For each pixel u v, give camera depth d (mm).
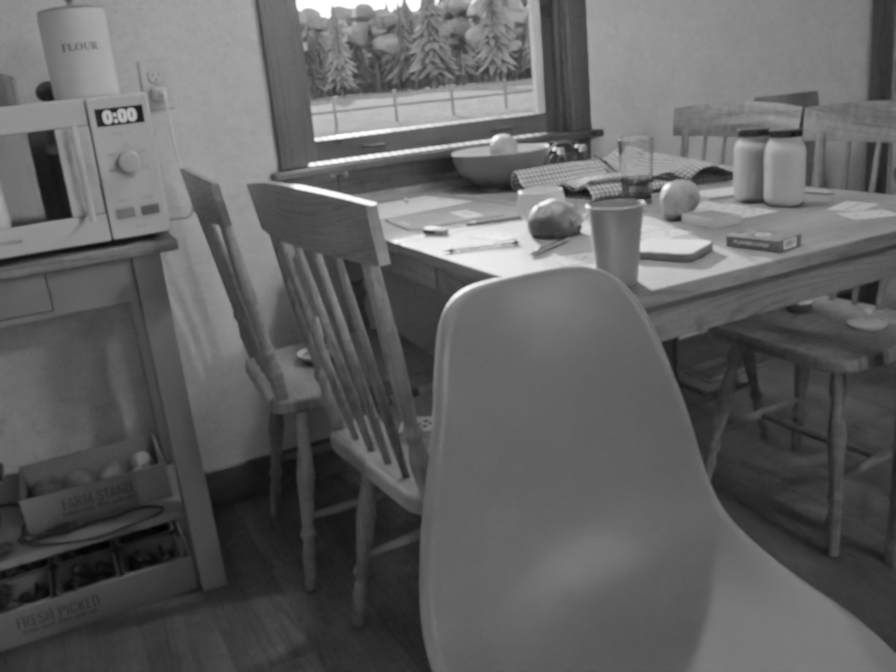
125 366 2014
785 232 1264
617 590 1009
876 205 1505
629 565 1027
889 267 1423
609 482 1031
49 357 1927
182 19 1886
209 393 2128
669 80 2570
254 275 2110
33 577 1806
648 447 1026
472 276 1314
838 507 1708
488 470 937
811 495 1981
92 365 1977
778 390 2613
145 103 1517
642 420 1013
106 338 1977
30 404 1931
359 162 2122
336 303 1227
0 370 1883
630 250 1089
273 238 1382
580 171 2125
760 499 1987
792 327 1817
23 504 1706
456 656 864
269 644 1630
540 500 1000
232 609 1754
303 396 1685
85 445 2013
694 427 2412
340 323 1238
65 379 1955
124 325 1990
